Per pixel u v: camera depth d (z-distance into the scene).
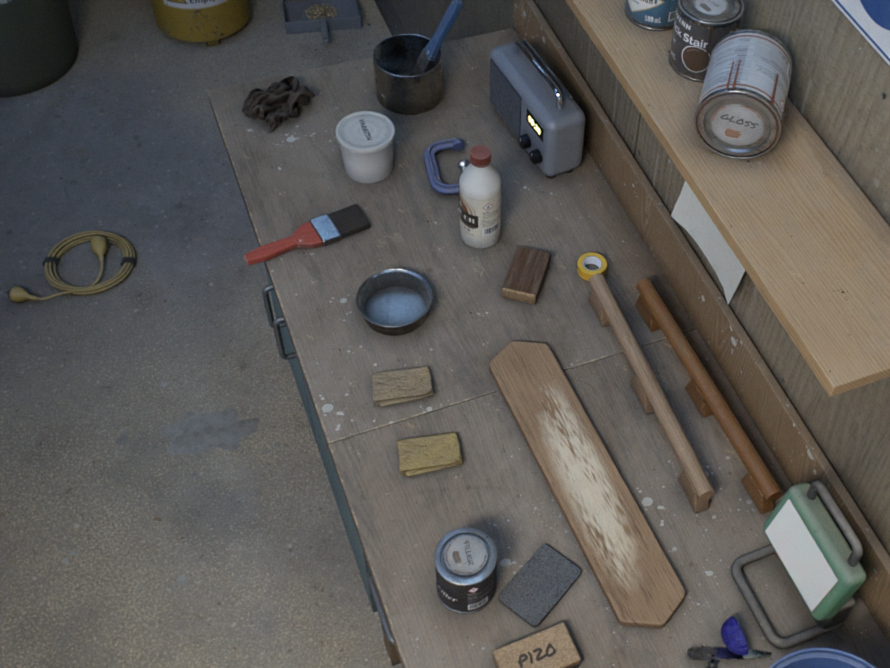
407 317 1.982
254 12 3.829
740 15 1.499
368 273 2.041
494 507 1.765
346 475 1.778
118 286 3.047
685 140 1.479
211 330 2.983
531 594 1.670
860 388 1.596
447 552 1.602
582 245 2.130
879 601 1.669
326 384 1.882
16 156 3.315
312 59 3.703
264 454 2.763
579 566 1.715
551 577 1.690
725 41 1.469
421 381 1.888
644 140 2.066
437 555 1.599
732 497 1.814
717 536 1.768
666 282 2.090
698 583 1.715
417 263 2.066
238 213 3.251
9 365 2.860
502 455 1.826
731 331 1.891
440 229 2.123
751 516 1.795
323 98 2.323
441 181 2.180
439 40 2.272
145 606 2.497
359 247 2.078
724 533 1.772
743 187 1.433
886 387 1.532
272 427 2.813
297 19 3.820
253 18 3.809
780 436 1.827
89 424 2.773
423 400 1.879
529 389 1.890
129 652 2.430
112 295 3.027
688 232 1.938
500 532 1.739
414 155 2.242
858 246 1.386
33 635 2.435
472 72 2.416
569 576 1.693
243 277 3.105
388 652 2.453
